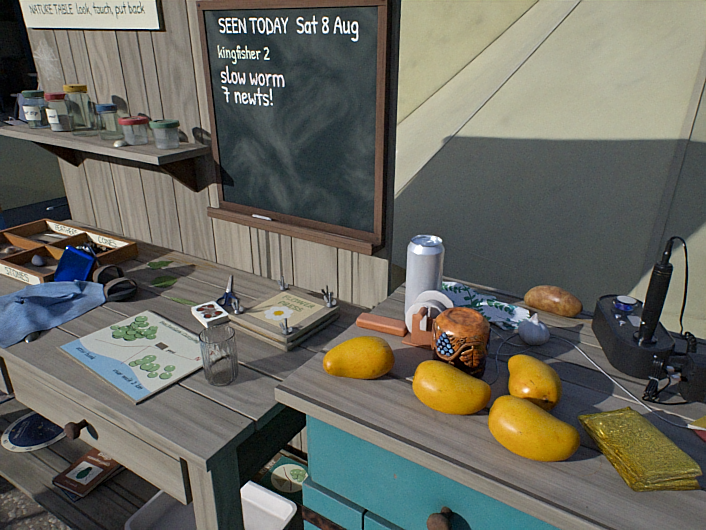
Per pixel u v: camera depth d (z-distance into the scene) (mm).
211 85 1294
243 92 1250
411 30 3296
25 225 1695
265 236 1402
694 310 1626
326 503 852
